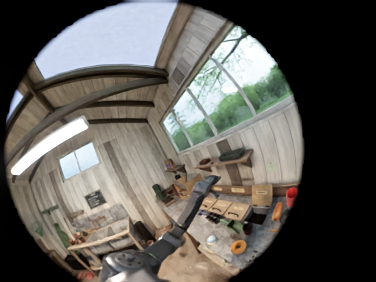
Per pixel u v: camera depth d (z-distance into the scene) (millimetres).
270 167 405
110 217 1539
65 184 1472
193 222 782
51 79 604
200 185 416
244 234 320
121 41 574
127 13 273
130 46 655
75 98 1163
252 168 572
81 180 1596
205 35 364
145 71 911
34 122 879
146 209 1776
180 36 525
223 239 404
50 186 1337
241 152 562
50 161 1456
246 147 585
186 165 1550
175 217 1022
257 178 535
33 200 1004
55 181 1408
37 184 1209
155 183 1940
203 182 450
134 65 888
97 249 901
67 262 656
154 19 368
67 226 1195
